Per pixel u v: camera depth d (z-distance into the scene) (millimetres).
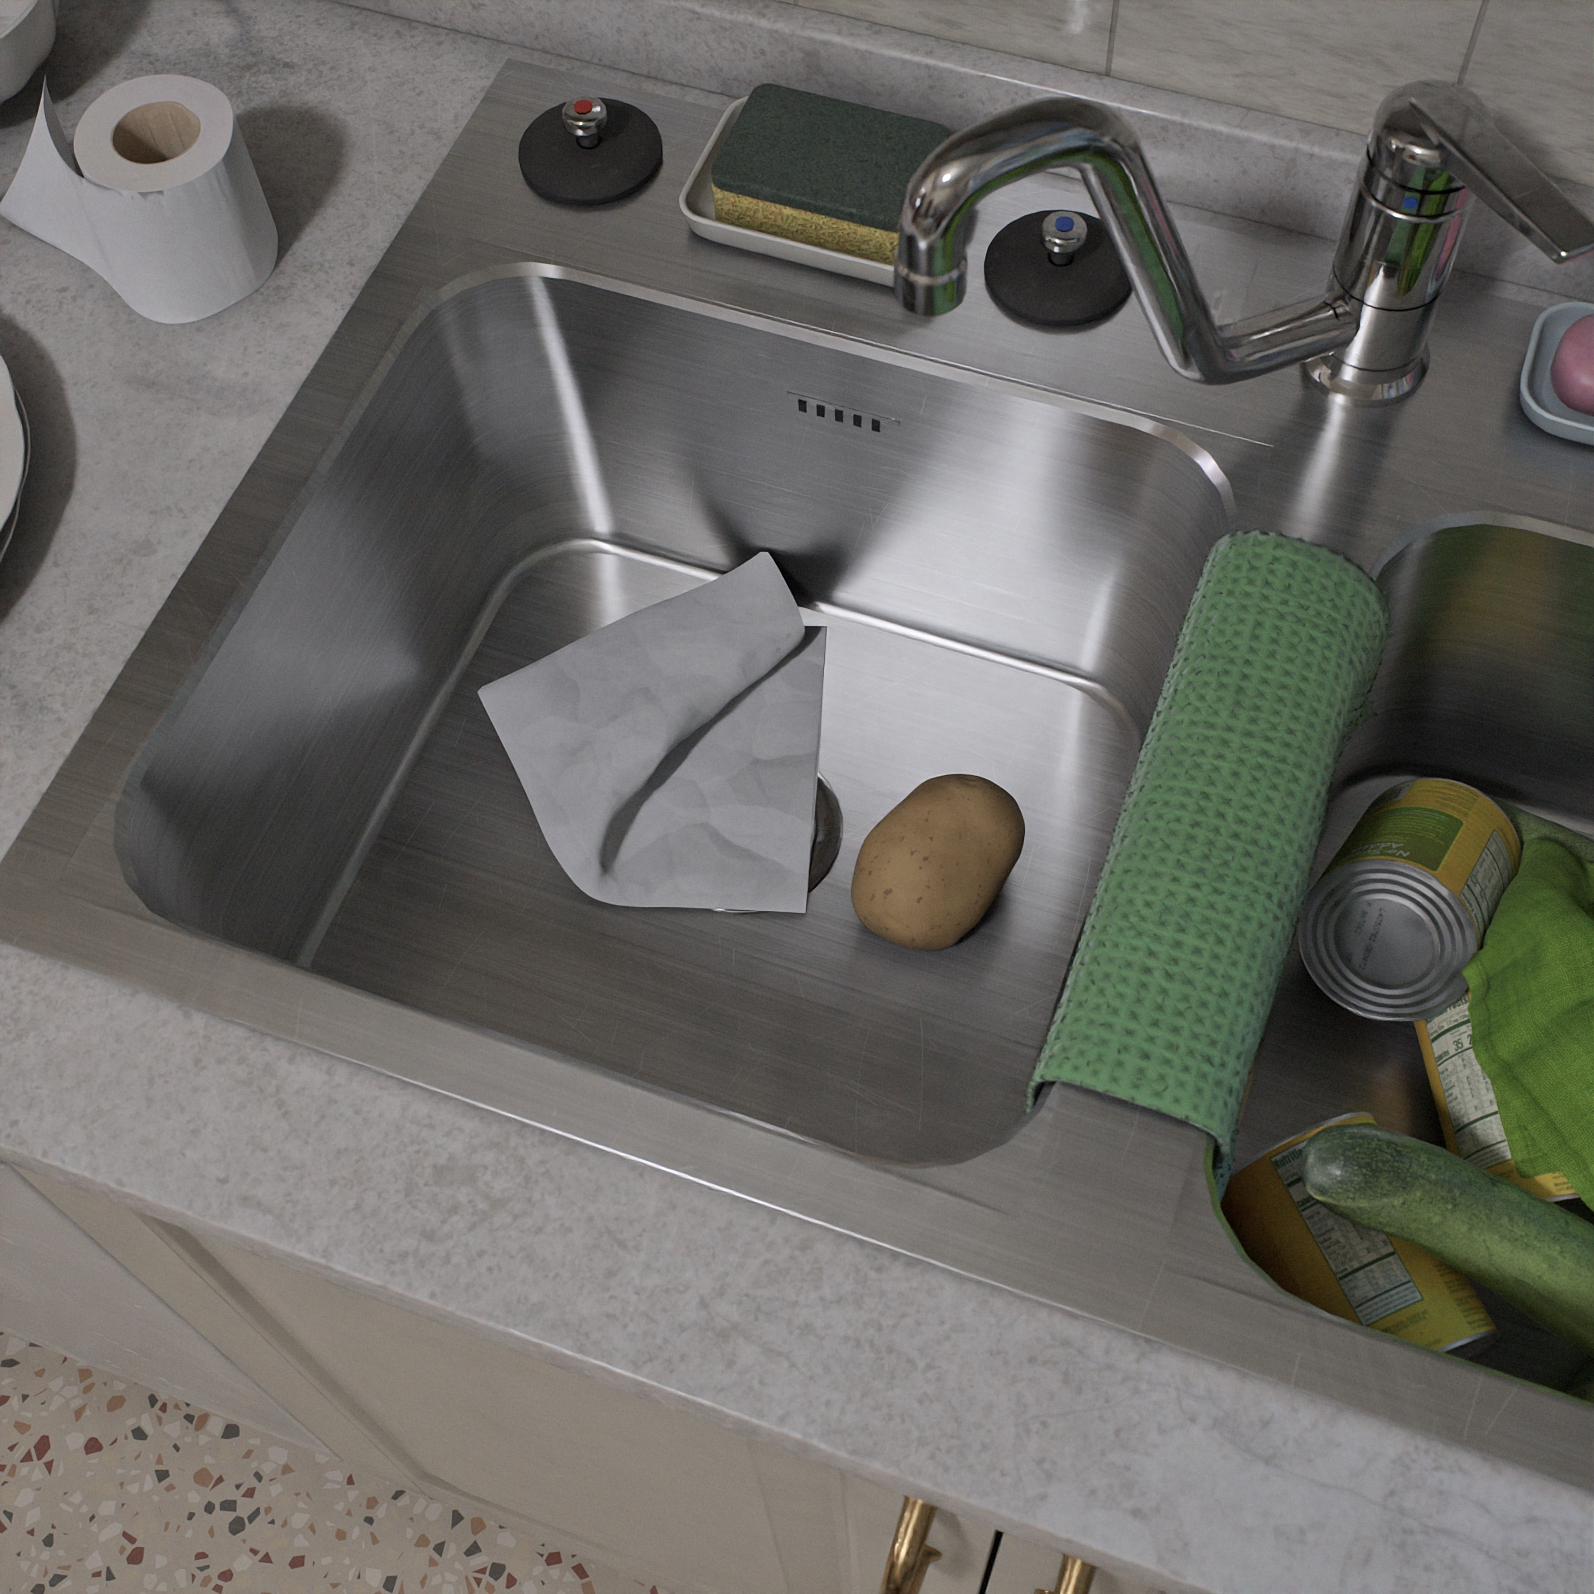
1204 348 789
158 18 1018
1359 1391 670
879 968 956
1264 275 911
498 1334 700
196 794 844
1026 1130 718
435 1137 725
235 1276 967
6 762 806
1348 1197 783
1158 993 733
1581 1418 664
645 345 945
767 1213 709
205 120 878
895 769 1009
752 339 916
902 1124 918
